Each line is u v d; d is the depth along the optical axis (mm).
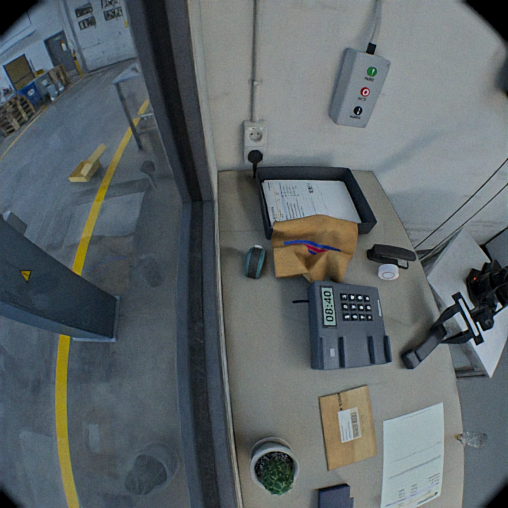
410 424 364
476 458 780
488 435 853
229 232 597
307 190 669
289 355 452
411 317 492
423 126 560
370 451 342
